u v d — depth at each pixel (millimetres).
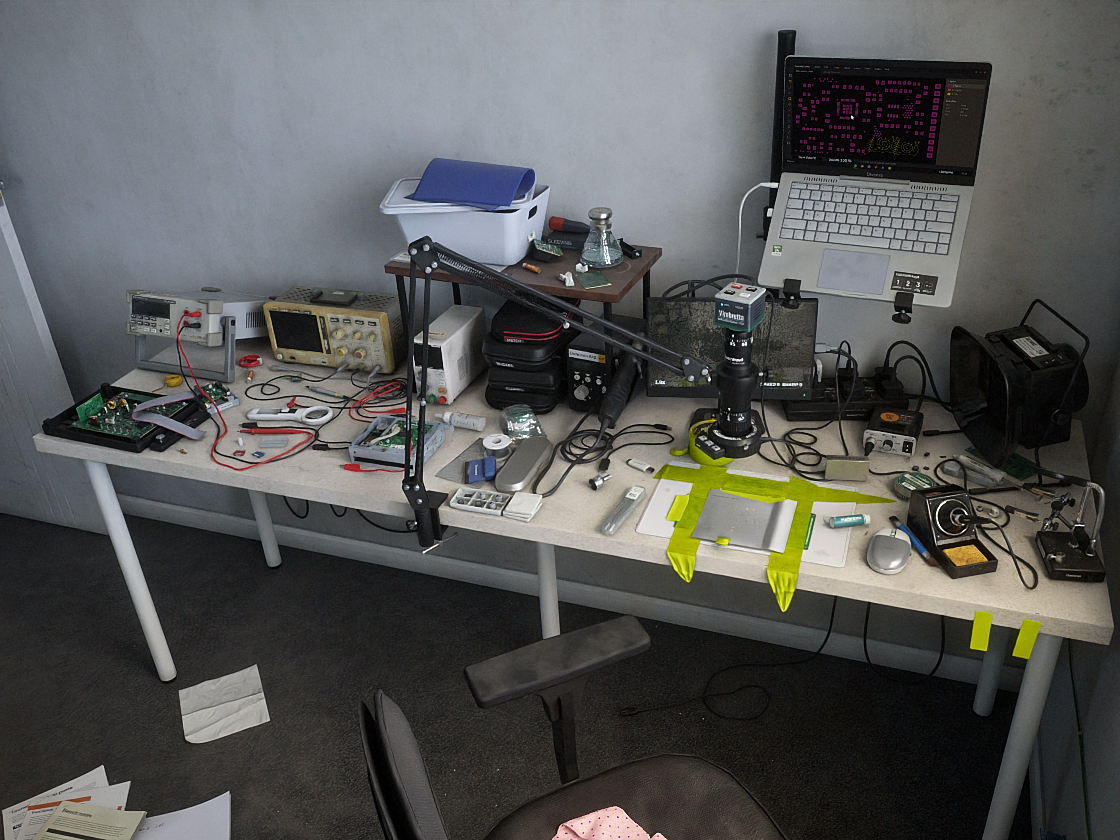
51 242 2636
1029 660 1558
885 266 1667
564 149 2007
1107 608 1442
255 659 2502
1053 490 1539
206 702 2381
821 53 1751
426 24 1976
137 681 2458
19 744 2303
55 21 2279
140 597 2304
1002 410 1757
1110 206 1714
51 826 2088
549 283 1855
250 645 2548
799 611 2387
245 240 2406
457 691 2370
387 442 1883
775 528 1638
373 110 2111
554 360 2001
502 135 2038
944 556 1528
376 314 2124
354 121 2140
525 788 2118
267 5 2075
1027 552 1560
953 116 1585
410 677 2419
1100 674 1631
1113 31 1586
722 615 2463
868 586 1518
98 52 2281
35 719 2368
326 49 2078
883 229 1682
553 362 2003
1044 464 1765
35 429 2851
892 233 1674
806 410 1918
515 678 1493
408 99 2071
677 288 2074
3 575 2858
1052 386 1618
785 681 2340
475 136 2060
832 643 2385
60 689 2449
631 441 1908
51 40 2309
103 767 2216
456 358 2052
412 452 1845
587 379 1951
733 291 1565
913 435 1799
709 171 1926
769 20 1754
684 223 1997
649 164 1961
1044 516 1636
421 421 1621
